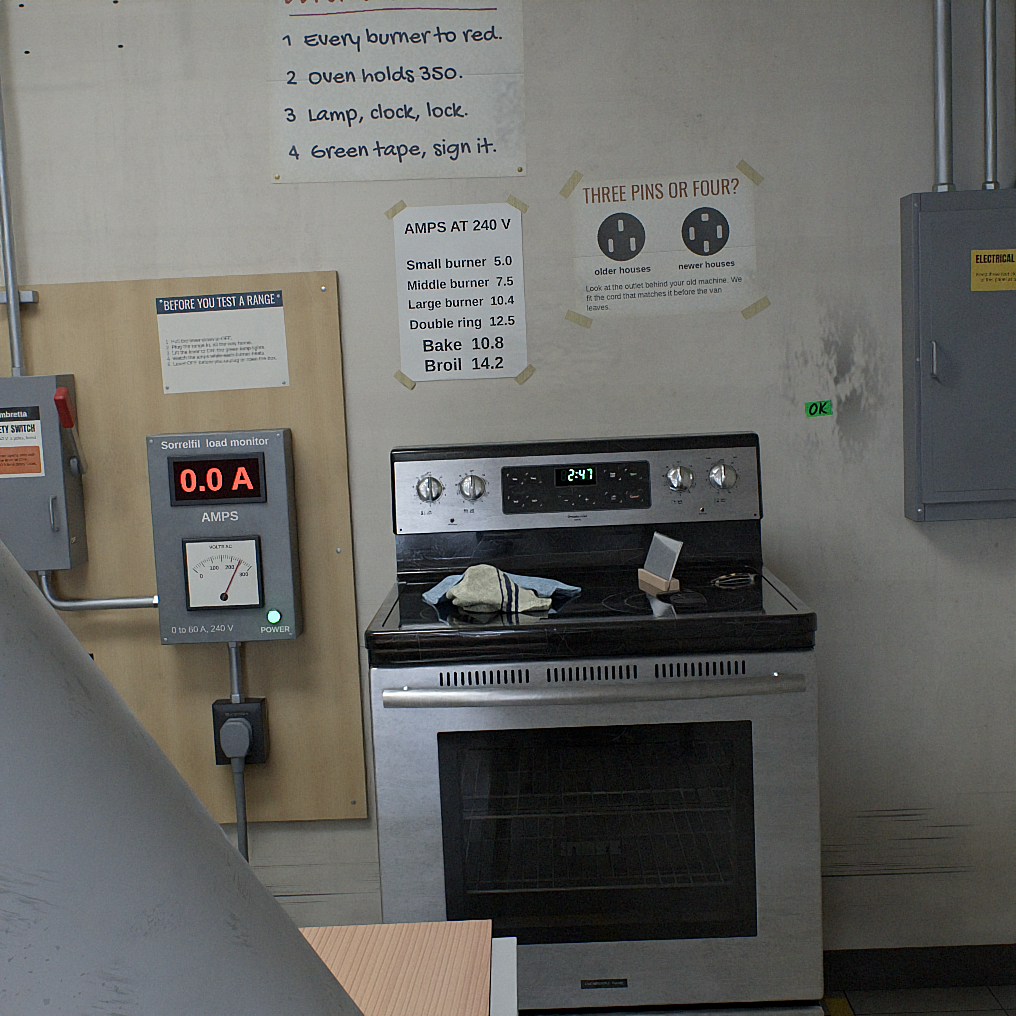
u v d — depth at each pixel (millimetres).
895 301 3102
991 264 2982
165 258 3122
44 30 3072
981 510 3051
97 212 3113
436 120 3076
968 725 3204
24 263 3129
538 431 3148
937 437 3025
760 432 3139
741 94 3059
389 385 3143
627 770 2928
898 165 3069
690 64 3054
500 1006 1547
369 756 3238
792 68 3051
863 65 3047
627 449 2894
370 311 3126
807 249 3093
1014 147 3060
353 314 3127
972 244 2979
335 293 3104
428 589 2768
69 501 3067
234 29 3064
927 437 3027
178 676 3207
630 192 3085
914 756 3214
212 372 3128
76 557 3098
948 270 2986
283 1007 516
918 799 3225
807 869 2387
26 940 444
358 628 3206
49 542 3051
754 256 3096
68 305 3118
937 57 2993
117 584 3186
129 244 3120
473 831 2949
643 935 2408
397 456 2906
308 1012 529
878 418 3131
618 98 3065
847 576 3171
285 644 3194
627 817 2939
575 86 3064
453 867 2401
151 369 3130
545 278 3111
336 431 3138
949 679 3193
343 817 3236
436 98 3071
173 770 513
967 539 3157
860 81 3051
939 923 3256
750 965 2408
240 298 3109
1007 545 3157
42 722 446
